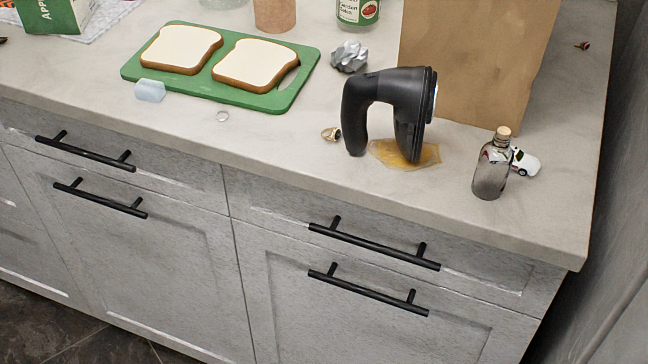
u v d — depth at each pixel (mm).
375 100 695
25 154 1061
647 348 554
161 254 1141
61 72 905
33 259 1429
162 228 1068
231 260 1033
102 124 854
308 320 1092
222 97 846
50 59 929
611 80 1106
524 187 735
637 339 552
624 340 568
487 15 702
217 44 925
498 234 690
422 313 847
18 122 1009
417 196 725
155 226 1073
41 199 1163
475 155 776
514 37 708
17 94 888
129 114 835
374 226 823
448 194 727
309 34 980
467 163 765
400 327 981
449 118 824
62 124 958
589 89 875
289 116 832
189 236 1049
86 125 918
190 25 957
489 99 780
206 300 1205
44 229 1259
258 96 847
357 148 758
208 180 891
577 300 826
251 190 879
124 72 888
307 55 920
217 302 1191
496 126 802
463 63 763
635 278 590
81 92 870
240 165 793
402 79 671
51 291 1514
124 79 889
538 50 702
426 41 755
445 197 724
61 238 1256
